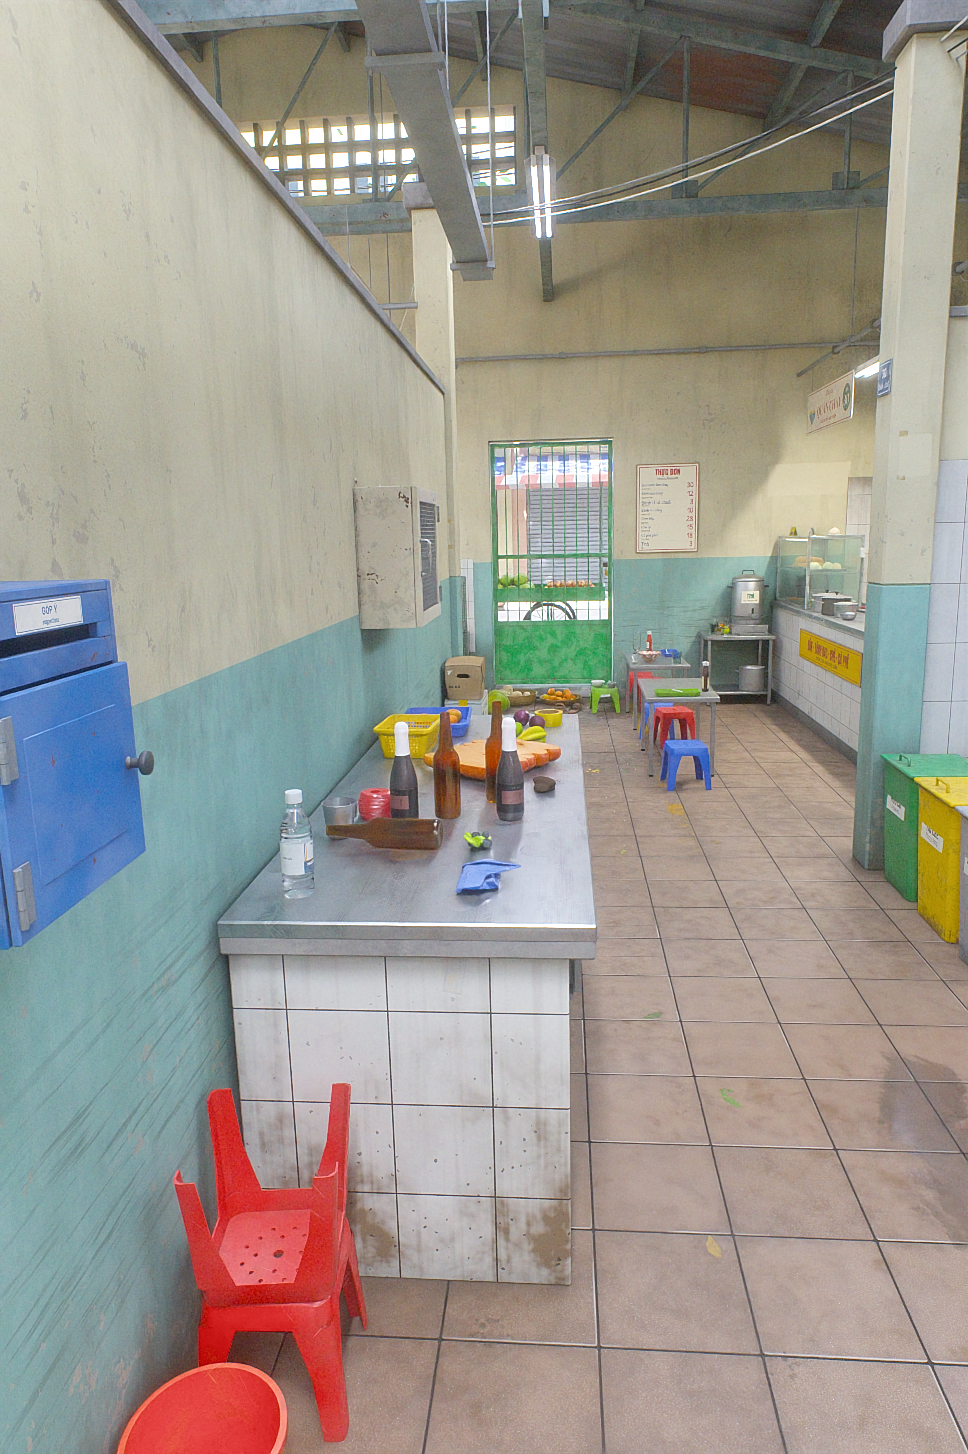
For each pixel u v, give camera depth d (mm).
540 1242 1870
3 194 1129
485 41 7229
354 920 1733
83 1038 1300
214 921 1791
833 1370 1682
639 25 6132
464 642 8059
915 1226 2022
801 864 4200
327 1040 1820
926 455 3753
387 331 3646
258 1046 1836
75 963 1281
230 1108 1732
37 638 1109
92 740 1028
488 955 1715
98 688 1045
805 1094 2501
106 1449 1356
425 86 2107
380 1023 1804
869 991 3043
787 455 7970
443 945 1718
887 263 3767
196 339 1726
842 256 7634
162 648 1568
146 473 1513
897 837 3825
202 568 1746
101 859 1049
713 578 8221
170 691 1599
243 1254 1655
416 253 5250
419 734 2943
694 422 7979
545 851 2081
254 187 2063
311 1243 1517
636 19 6117
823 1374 1675
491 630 8472
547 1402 1634
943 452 3792
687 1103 2474
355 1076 1831
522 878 1922
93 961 1330
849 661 6000
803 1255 1949
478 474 8212
